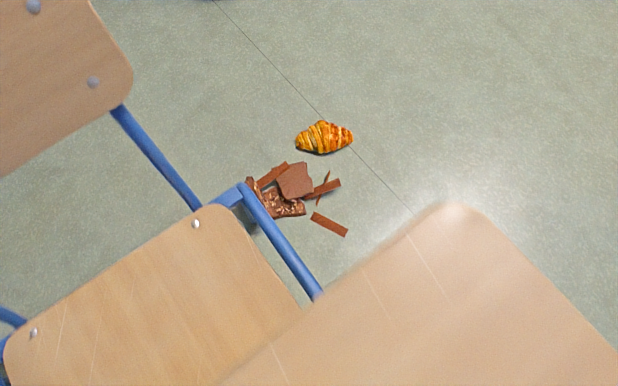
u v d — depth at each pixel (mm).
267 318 585
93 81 425
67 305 602
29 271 1090
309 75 1269
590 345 282
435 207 321
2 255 1108
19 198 1164
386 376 281
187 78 1281
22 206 1155
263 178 1119
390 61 1275
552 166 1137
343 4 1358
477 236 312
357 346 289
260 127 1213
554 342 284
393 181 1139
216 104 1246
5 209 1154
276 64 1287
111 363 572
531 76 1238
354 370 283
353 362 285
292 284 1053
